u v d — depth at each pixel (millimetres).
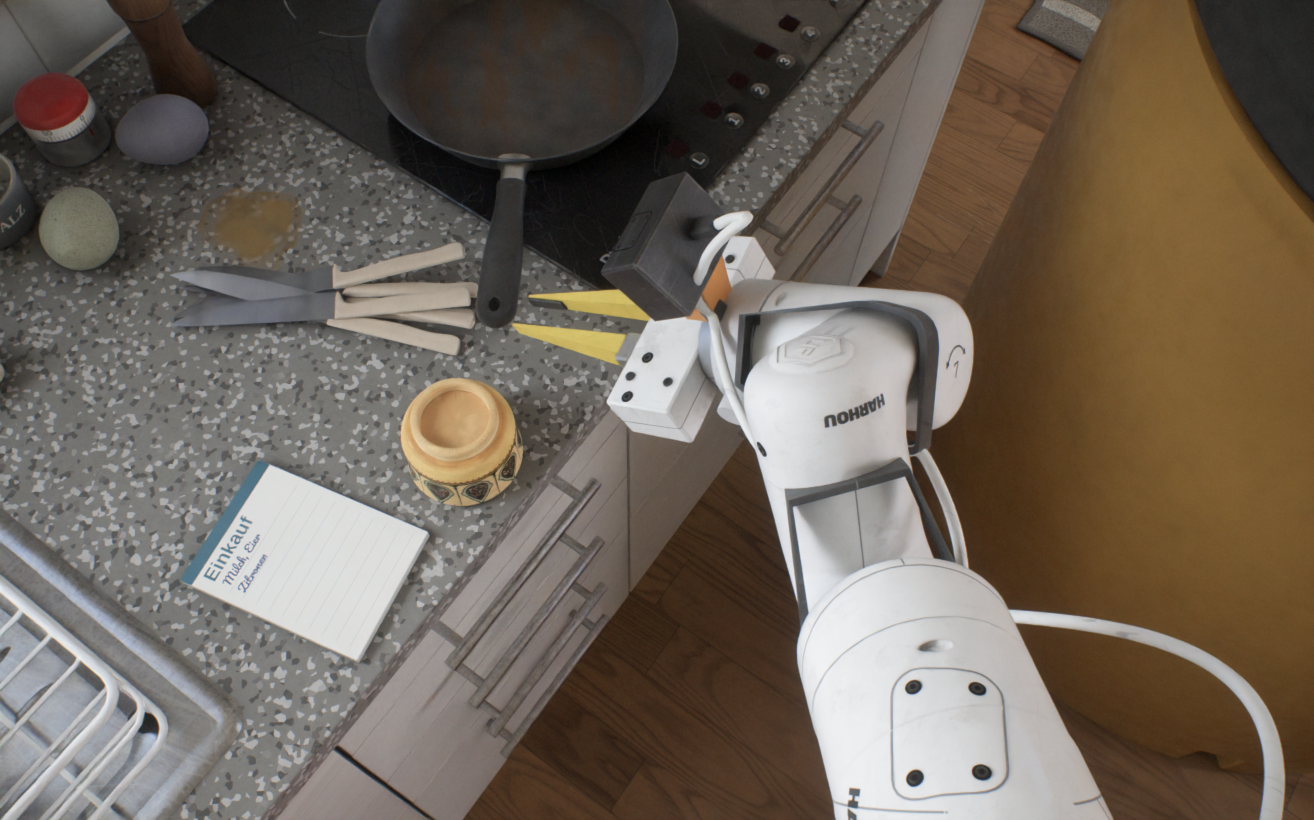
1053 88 2248
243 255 940
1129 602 1354
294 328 908
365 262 939
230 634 789
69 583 801
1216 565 1182
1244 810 1607
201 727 757
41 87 943
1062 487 1345
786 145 1003
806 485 528
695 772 1622
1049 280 1262
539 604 1181
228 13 1063
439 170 978
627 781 1615
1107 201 1111
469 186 970
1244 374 992
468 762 1297
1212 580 1204
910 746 346
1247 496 1077
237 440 860
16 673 754
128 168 982
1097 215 1134
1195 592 1242
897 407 528
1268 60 861
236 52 1039
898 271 2036
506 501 839
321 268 911
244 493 831
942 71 1479
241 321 898
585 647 1308
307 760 750
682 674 1688
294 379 886
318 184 976
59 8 985
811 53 1048
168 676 772
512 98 1011
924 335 542
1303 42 813
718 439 1533
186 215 959
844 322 558
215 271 930
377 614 789
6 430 862
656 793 1608
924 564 410
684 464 1429
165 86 982
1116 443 1207
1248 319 961
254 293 904
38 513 830
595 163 983
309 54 1039
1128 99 1068
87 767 726
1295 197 894
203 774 744
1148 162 1034
